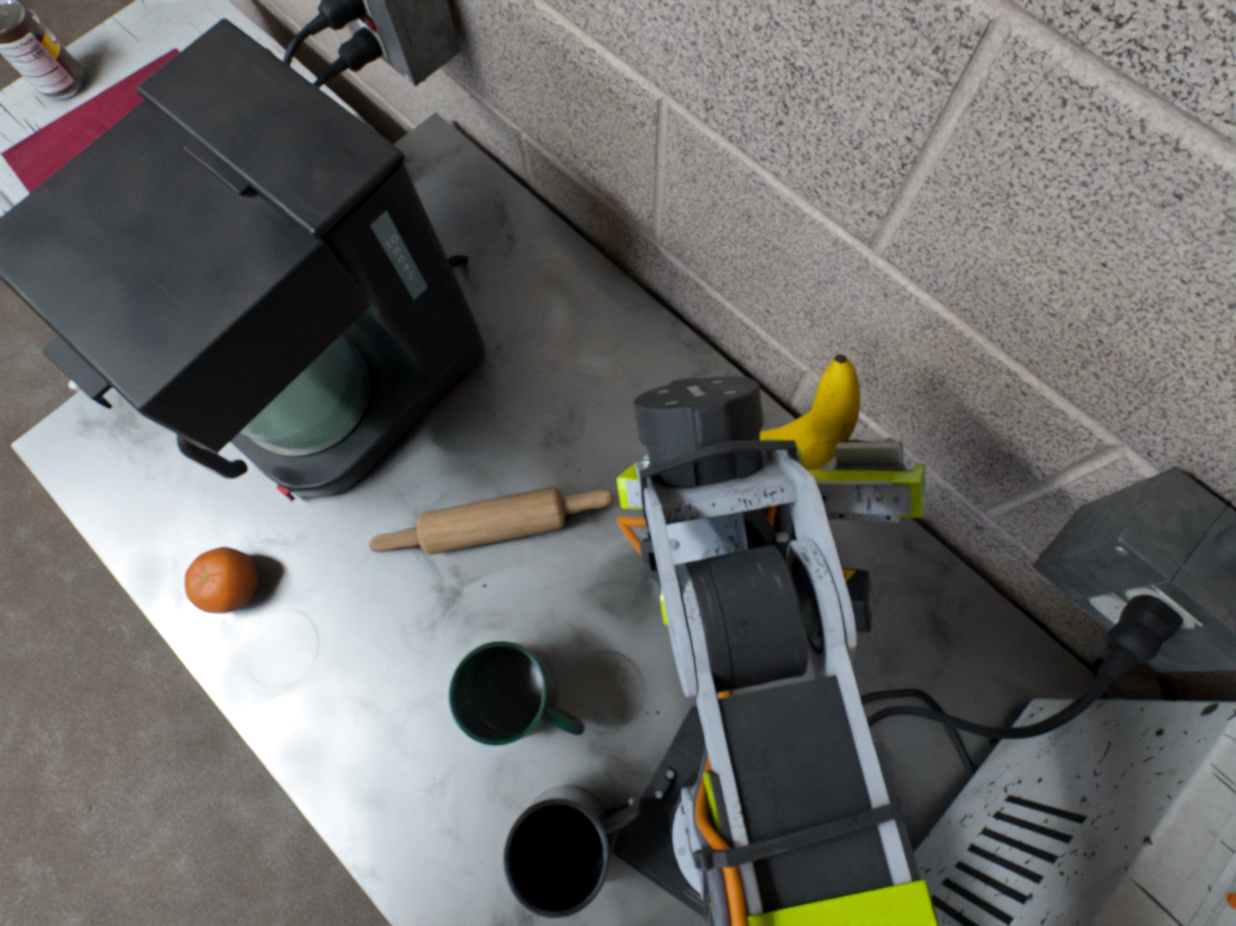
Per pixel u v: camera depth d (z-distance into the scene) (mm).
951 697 705
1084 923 420
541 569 750
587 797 646
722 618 302
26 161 1013
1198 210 345
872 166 474
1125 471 503
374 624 736
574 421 798
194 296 501
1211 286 366
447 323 711
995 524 683
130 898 1465
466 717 646
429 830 679
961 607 731
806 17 429
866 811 280
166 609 745
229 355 508
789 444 343
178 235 515
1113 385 457
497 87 787
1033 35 345
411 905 660
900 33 392
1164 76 316
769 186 568
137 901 1463
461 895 662
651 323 832
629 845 657
